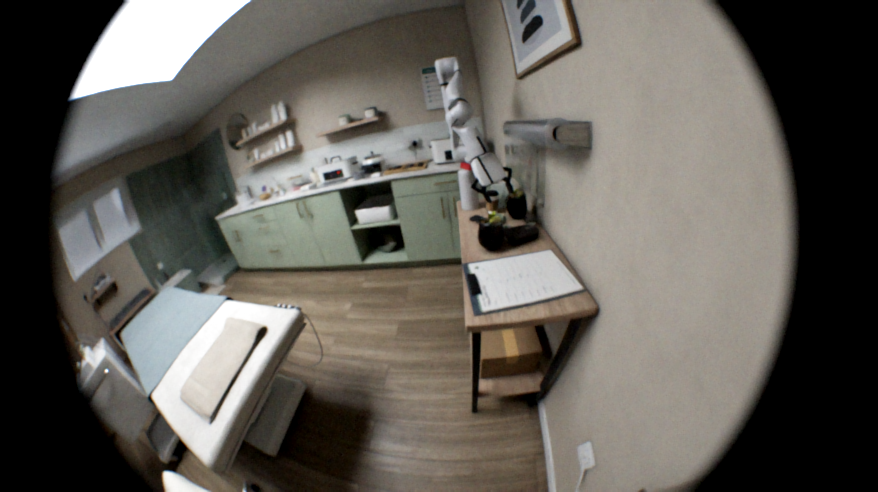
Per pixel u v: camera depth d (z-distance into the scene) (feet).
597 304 1.463
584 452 0.996
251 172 7.683
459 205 3.908
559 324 2.263
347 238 6.457
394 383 3.480
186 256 7.507
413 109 6.191
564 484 1.071
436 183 5.254
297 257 7.105
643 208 0.899
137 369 1.078
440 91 5.801
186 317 2.389
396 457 2.203
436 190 5.481
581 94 1.280
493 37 3.005
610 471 0.597
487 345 2.551
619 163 1.066
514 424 2.404
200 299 2.884
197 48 2.208
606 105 1.028
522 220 2.995
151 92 2.273
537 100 2.174
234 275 8.107
